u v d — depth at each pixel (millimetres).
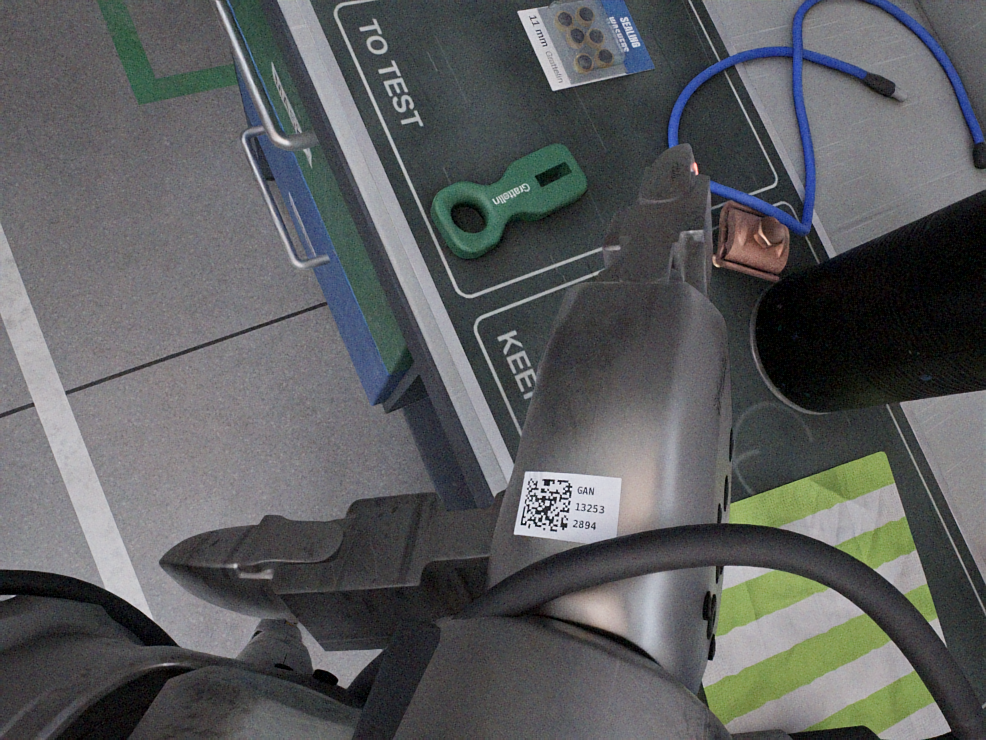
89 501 1035
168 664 114
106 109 1170
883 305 306
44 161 1120
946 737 100
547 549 101
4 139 1107
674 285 127
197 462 1097
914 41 521
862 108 483
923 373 304
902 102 499
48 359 1059
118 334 1100
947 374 296
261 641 607
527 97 391
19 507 1004
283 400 1161
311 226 741
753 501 379
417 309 342
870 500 407
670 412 105
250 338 1166
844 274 336
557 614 95
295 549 134
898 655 389
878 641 386
